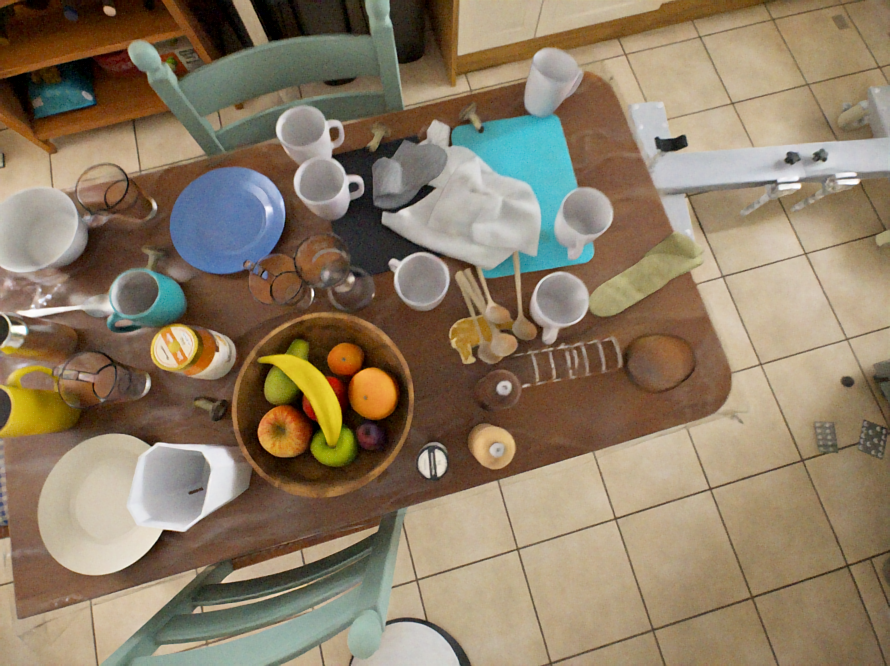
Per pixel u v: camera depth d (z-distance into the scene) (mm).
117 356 709
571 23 1544
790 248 1553
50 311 716
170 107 754
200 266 722
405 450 679
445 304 729
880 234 1511
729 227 1570
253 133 879
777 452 1401
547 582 1317
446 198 759
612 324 723
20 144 1635
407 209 746
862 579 1321
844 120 1602
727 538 1345
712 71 1714
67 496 652
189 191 752
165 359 588
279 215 745
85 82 1536
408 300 710
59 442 679
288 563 1326
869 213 1584
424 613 1299
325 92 1687
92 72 1588
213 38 1537
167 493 590
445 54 1636
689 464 1392
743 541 1343
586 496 1371
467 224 751
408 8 1471
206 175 758
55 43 1306
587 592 1311
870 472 1388
